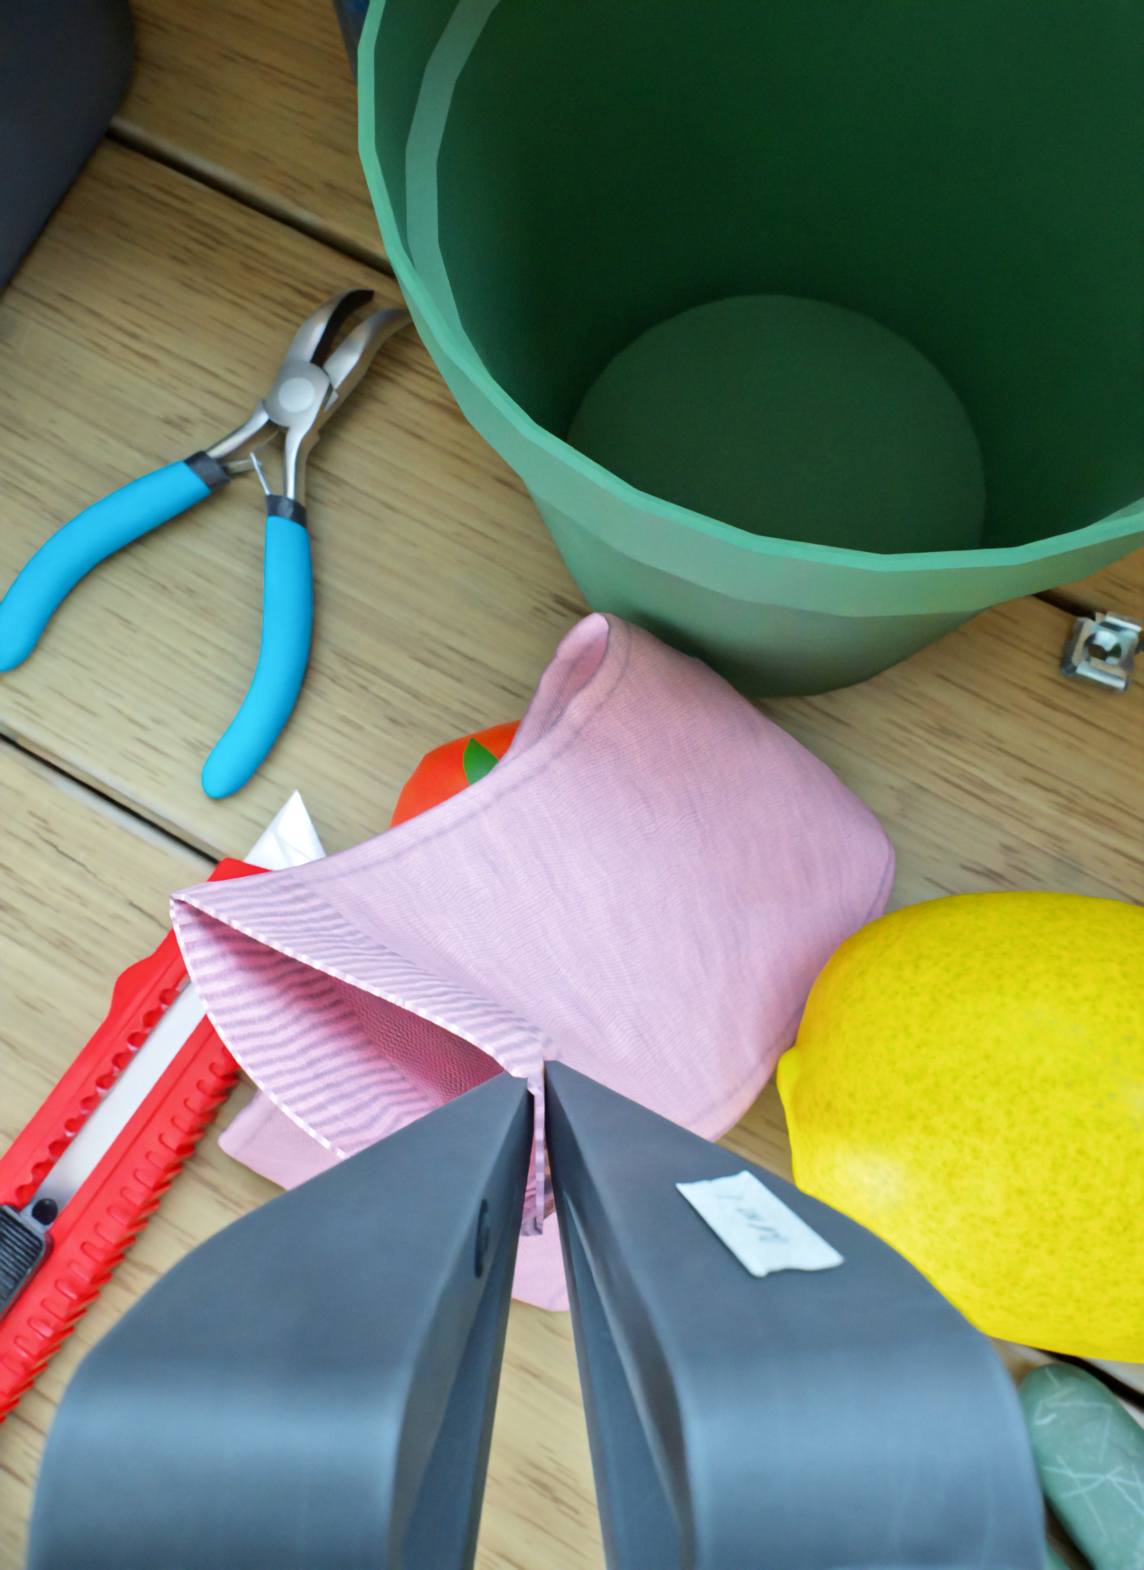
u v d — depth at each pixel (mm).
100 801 254
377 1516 62
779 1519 63
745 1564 63
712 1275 79
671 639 213
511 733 213
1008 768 247
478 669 255
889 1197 175
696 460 259
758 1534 63
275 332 274
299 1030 161
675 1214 90
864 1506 63
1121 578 255
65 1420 64
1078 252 211
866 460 258
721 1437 64
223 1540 62
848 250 251
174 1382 66
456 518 263
